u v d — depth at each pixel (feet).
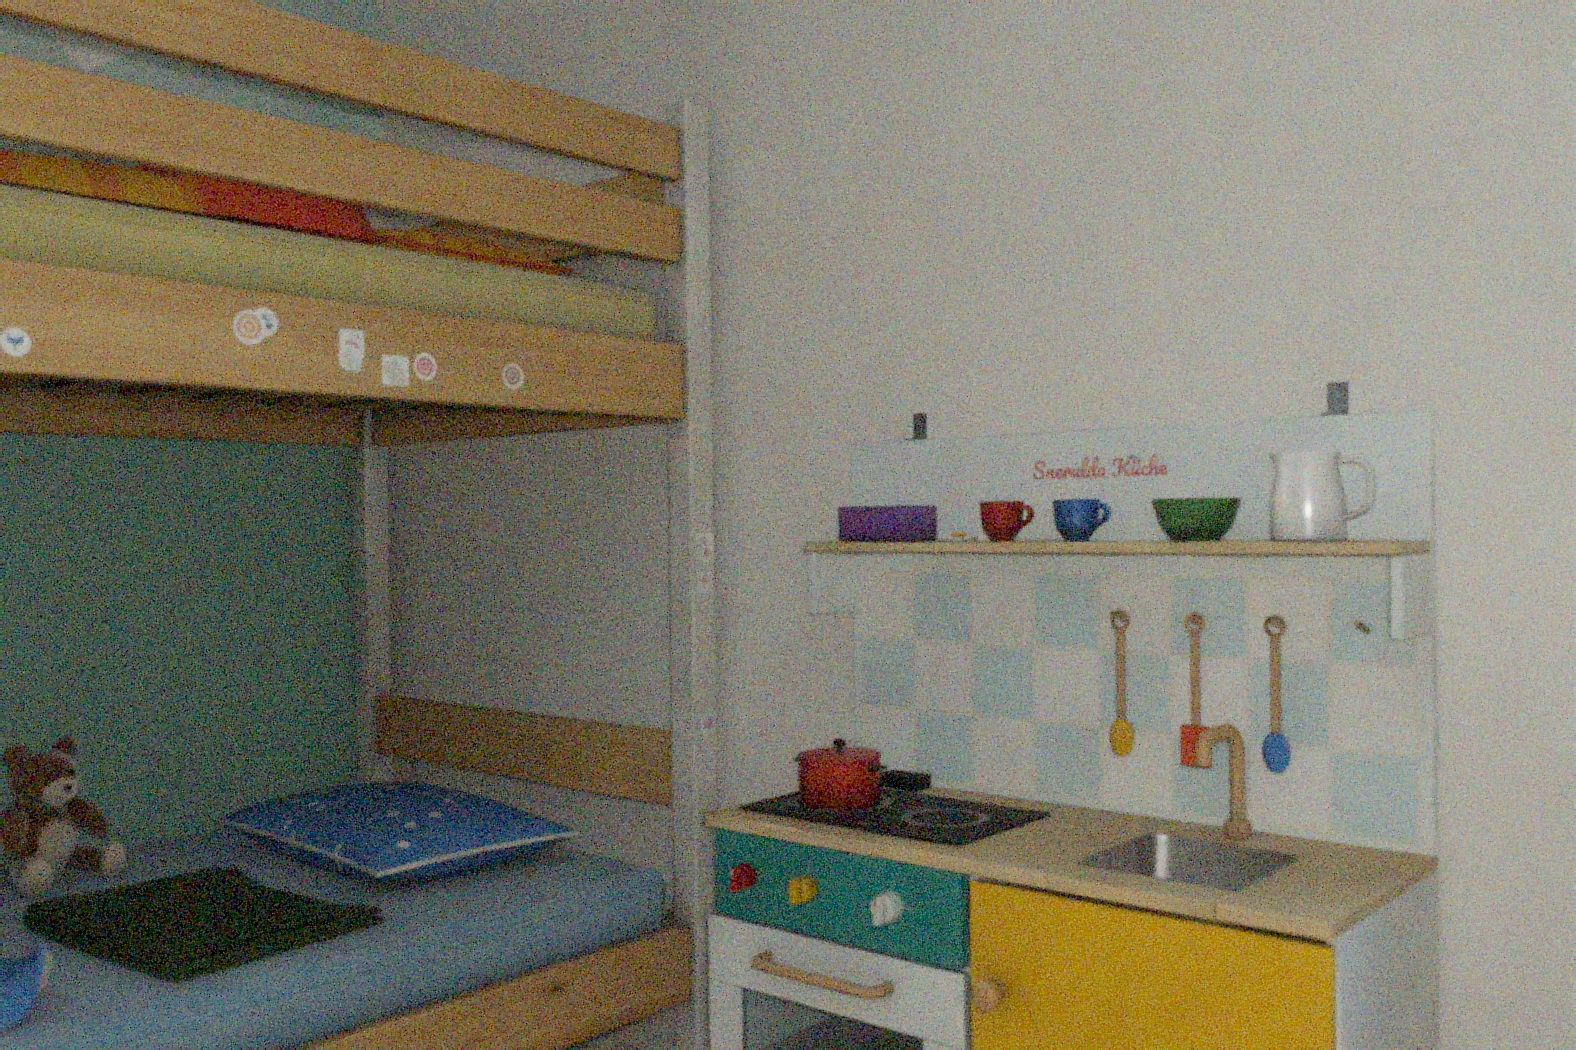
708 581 7.296
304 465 9.107
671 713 7.327
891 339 6.730
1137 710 5.809
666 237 7.138
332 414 9.048
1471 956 5.059
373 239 6.039
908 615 6.573
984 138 6.368
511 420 8.242
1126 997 4.706
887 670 6.659
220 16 5.324
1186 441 5.652
